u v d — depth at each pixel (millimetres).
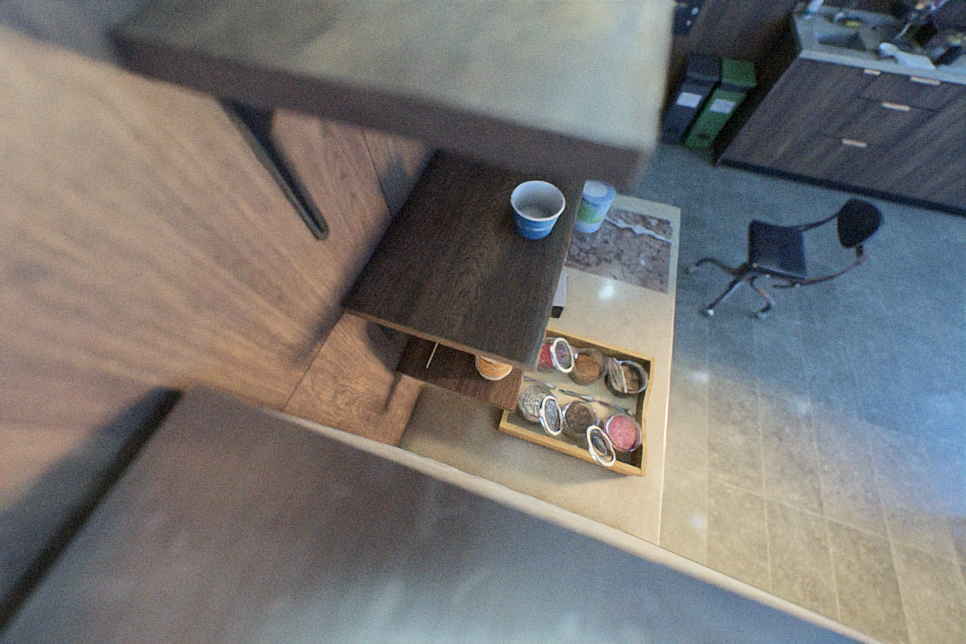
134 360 220
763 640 182
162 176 206
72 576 192
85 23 158
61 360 185
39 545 200
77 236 177
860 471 1743
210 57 157
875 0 2173
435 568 196
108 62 169
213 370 281
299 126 293
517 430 859
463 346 417
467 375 711
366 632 182
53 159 161
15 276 160
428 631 182
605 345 975
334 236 385
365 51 158
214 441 227
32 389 177
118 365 212
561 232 502
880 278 2335
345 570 195
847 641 183
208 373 277
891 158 2408
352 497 212
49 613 184
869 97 2163
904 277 2342
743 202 2674
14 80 143
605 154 136
